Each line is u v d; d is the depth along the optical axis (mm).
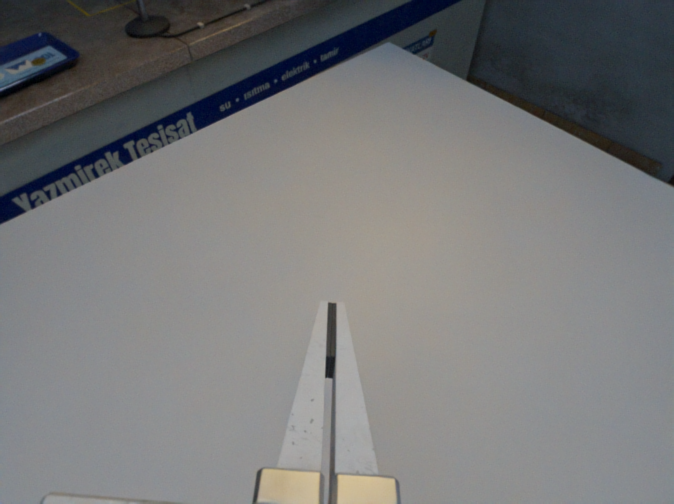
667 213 741
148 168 820
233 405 546
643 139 1927
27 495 485
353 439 141
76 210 755
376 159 831
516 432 524
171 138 1001
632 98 1870
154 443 519
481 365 576
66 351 592
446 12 1479
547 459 505
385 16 1274
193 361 583
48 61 823
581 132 2102
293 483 124
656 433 521
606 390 554
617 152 2030
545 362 578
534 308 629
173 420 535
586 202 758
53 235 720
